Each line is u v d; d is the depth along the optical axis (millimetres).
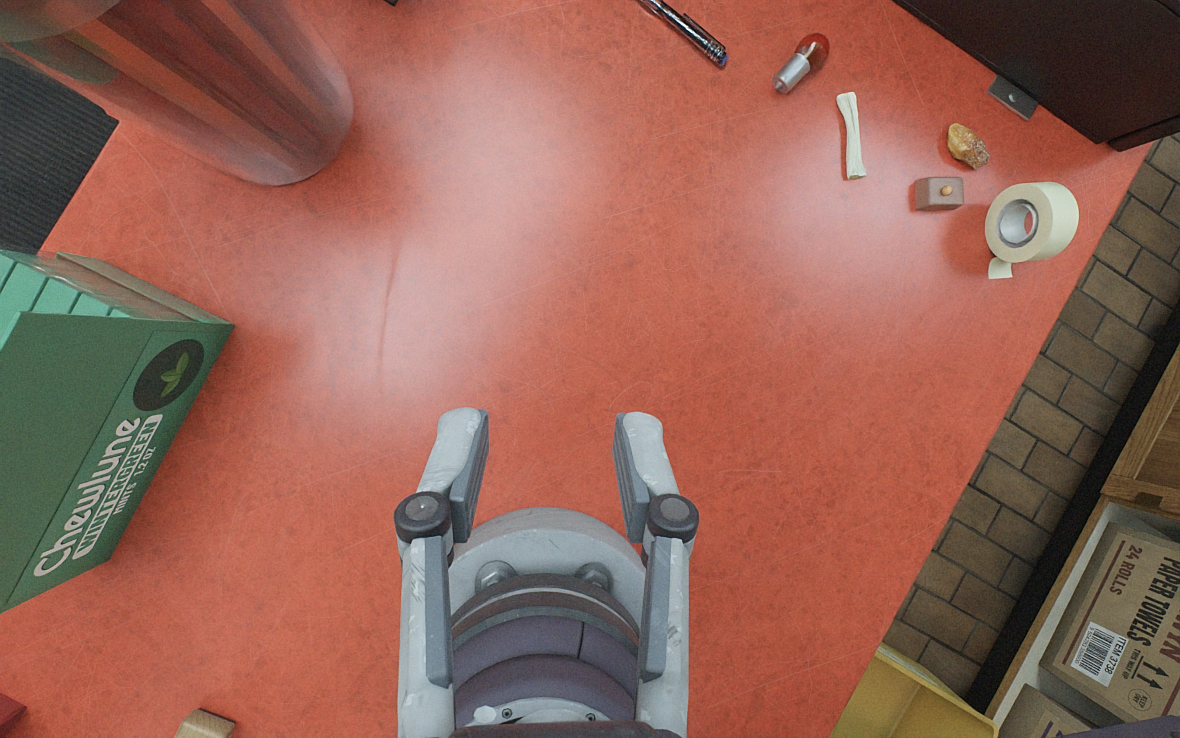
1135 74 348
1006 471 1418
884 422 398
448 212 363
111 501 317
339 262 356
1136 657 1140
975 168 395
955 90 399
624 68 373
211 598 352
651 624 97
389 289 360
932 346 401
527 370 370
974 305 404
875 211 394
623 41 373
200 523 350
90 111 1166
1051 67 374
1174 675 1072
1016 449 1420
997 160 404
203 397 349
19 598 284
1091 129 401
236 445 352
